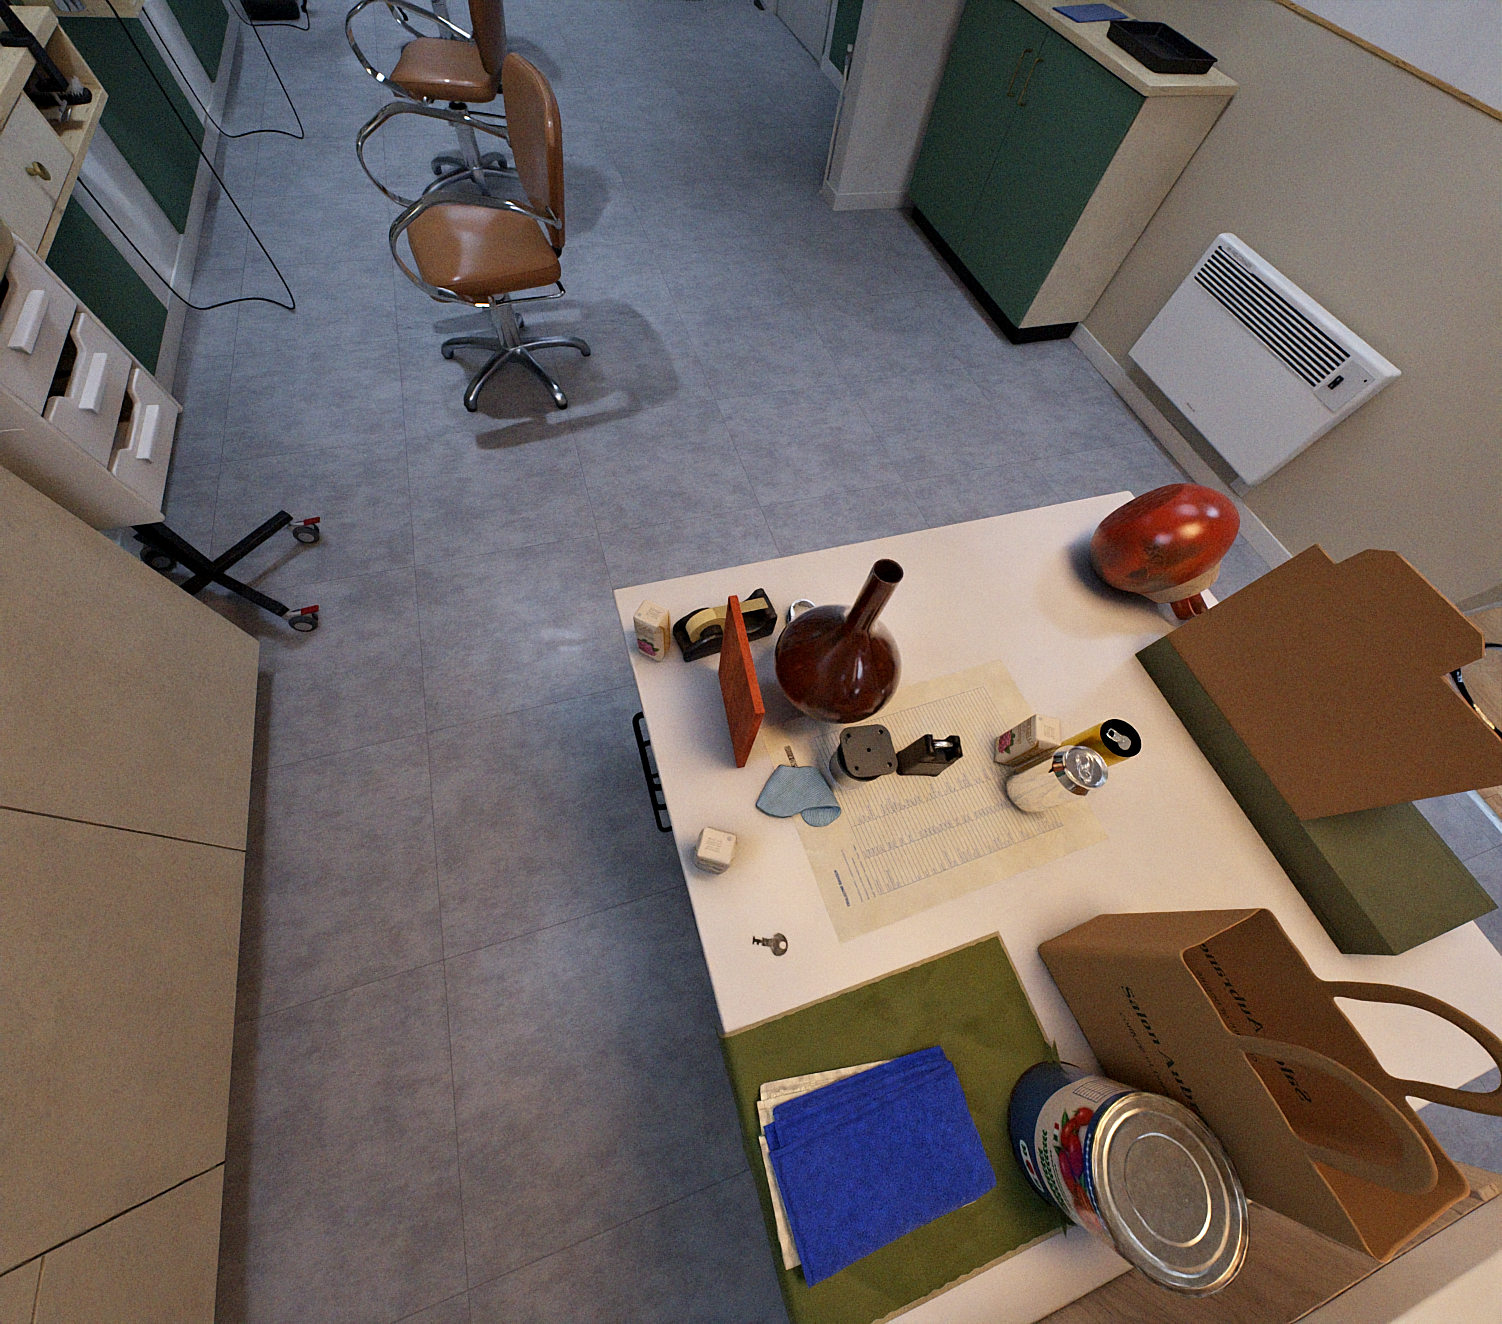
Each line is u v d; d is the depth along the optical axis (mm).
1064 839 727
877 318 2506
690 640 788
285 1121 1097
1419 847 701
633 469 1961
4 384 881
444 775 1426
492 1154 1102
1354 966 687
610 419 2064
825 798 701
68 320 1030
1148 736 808
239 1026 1158
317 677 1514
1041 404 2330
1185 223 2029
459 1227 1050
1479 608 1917
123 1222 815
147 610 1121
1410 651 570
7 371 890
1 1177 692
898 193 2920
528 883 1329
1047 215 2138
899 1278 522
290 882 1286
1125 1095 489
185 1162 927
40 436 946
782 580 877
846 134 2660
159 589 1164
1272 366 1819
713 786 718
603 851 1376
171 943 997
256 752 1410
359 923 1261
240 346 2066
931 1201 525
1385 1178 369
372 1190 1063
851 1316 507
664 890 1348
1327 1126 504
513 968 1247
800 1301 507
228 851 1179
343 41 3307
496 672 1567
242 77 2999
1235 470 1991
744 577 873
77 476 1021
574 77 3363
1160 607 920
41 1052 765
